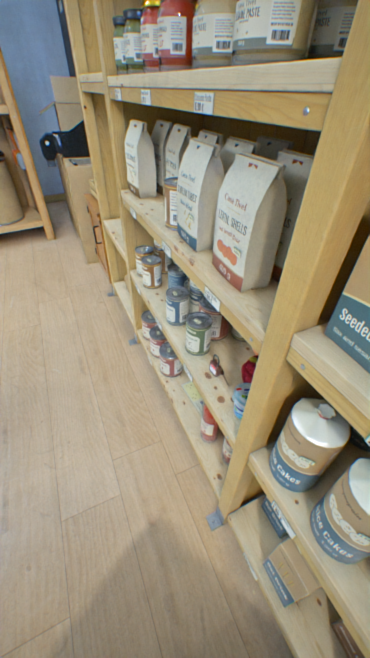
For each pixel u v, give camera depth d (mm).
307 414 443
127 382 1302
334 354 338
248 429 550
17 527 867
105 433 1107
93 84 985
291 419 451
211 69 384
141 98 627
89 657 676
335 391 330
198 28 407
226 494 776
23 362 1380
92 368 1361
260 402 481
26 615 726
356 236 323
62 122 2061
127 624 717
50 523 876
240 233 456
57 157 2371
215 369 754
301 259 318
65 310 1709
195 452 992
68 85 1947
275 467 527
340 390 320
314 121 269
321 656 620
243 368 717
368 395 293
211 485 912
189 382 1182
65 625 714
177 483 973
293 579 595
